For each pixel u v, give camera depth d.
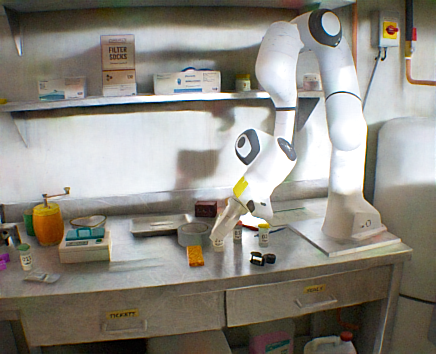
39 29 1.343
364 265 1.167
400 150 1.408
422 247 1.405
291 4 1.432
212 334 1.527
